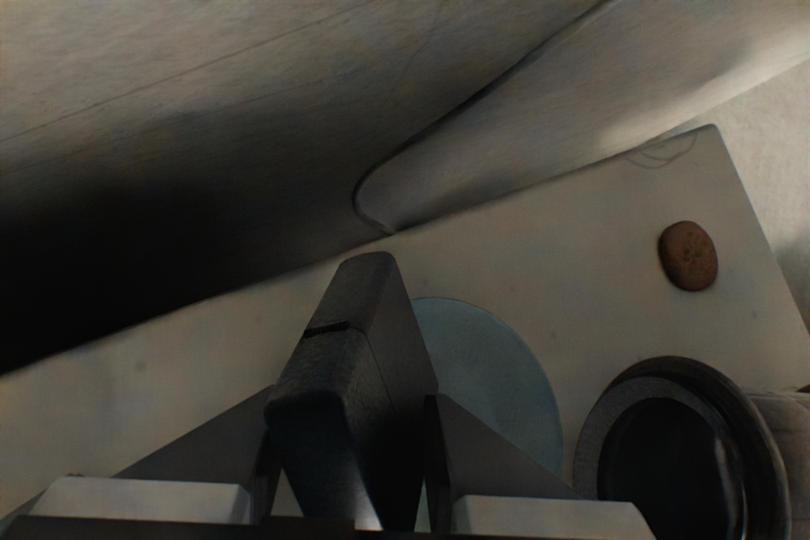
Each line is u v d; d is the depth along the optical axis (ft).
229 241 2.334
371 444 0.378
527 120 2.380
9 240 1.379
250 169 1.582
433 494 0.384
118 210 1.479
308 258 3.725
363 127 1.622
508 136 2.537
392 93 1.456
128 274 2.188
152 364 0.926
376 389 0.406
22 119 0.912
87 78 0.876
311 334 0.413
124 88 0.943
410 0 1.039
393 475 0.400
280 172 1.717
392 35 1.145
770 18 2.357
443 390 1.090
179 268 2.449
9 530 0.255
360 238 3.796
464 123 2.022
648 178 1.413
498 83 1.403
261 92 1.156
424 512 1.032
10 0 0.669
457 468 0.372
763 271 1.504
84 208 1.374
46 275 1.776
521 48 1.516
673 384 0.991
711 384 0.972
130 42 0.833
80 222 1.453
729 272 1.456
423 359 0.520
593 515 0.325
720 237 1.468
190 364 0.947
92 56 0.829
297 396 0.354
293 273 1.044
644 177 1.408
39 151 1.030
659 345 1.326
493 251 1.206
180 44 0.887
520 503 0.329
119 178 1.286
